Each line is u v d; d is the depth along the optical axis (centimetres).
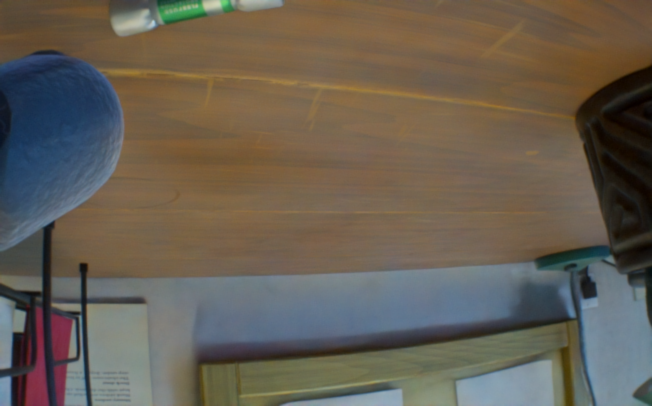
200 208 40.2
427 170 35.3
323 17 17.1
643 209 21.6
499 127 28.3
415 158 32.6
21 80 5.4
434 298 99.1
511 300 105.3
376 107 24.7
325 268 82.1
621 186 22.9
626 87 22.1
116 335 77.1
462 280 102.4
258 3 13.9
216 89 21.5
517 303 105.7
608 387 109.1
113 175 30.7
